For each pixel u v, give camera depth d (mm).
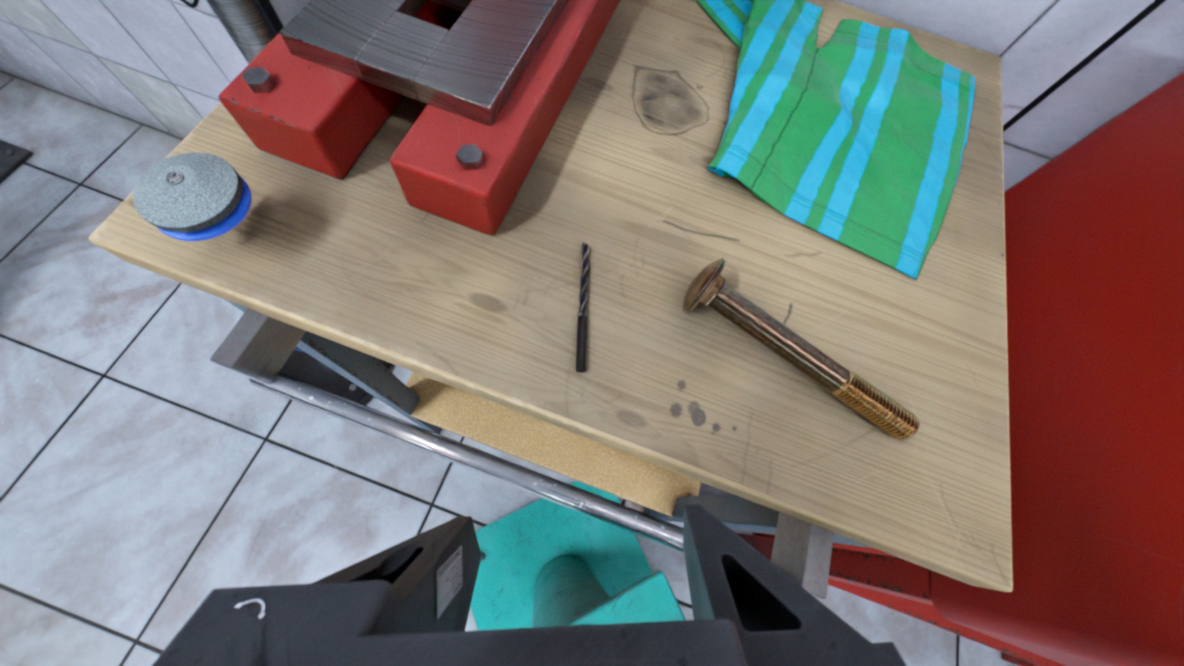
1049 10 402
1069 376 366
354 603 71
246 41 613
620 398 271
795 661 81
